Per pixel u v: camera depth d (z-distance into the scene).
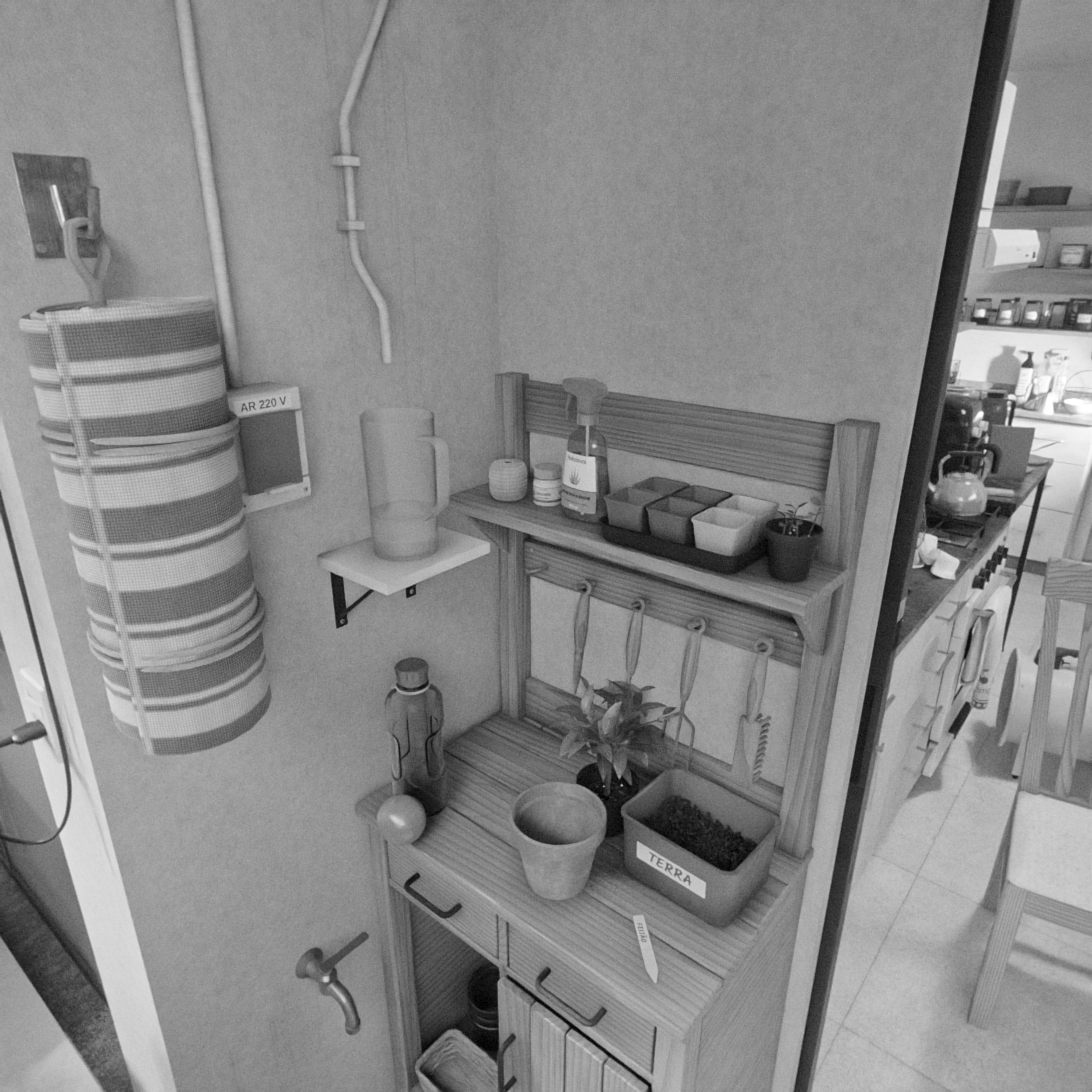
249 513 1.082
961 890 2.242
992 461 2.833
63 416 0.758
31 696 1.043
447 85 1.166
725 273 1.080
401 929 1.448
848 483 1.005
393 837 1.216
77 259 0.794
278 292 1.037
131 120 0.855
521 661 1.540
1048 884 1.667
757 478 1.137
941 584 2.050
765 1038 1.330
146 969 1.129
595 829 1.165
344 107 1.020
